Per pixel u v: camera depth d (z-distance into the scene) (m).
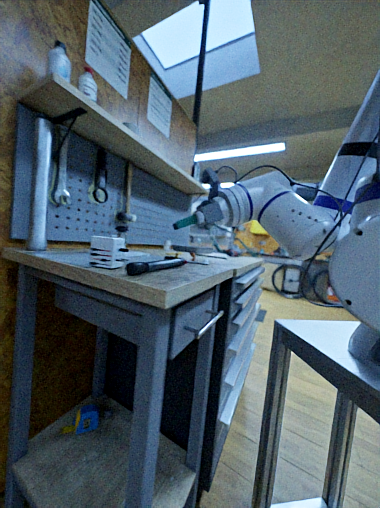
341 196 0.423
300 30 1.734
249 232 5.159
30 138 0.586
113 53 0.818
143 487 0.343
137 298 0.310
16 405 0.586
